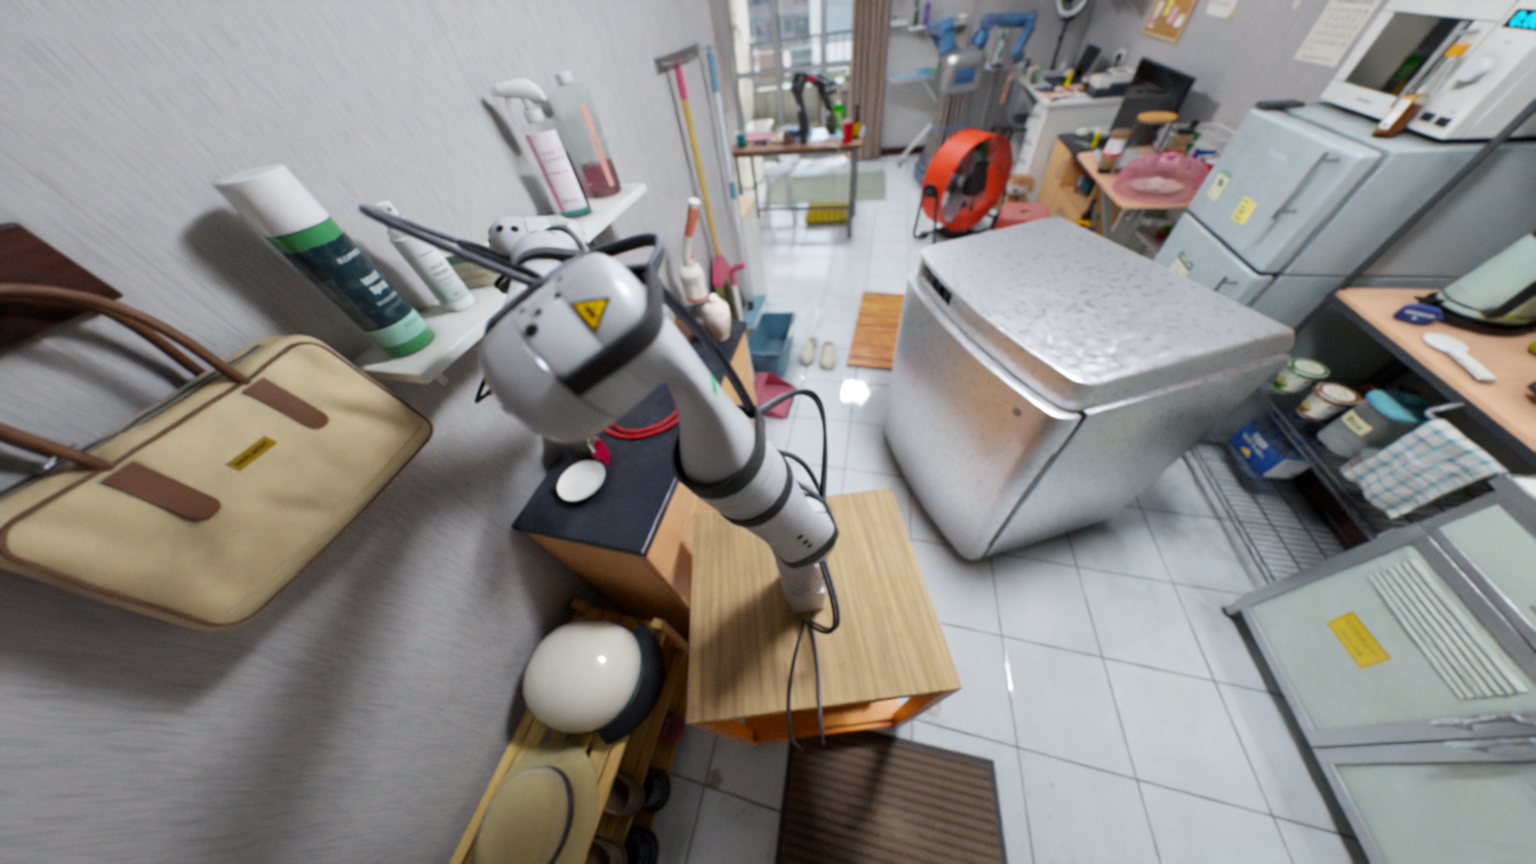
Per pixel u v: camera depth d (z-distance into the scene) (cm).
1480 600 79.5
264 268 49.4
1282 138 120.6
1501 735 75.5
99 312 37.3
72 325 37.8
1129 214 254.0
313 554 47.7
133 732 43.3
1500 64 88.6
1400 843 87.7
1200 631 132.0
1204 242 145.7
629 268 27.5
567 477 91.5
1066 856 102.9
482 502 81.4
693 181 158.0
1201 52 235.7
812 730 115.6
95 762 41.2
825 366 237.4
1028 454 103.4
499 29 75.5
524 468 90.9
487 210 76.6
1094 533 157.2
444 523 74.2
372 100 58.1
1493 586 78.1
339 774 62.0
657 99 128.5
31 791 38.0
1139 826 105.0
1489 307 99.3
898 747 120.5
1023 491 114.3
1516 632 75.0
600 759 87.8
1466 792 79.3
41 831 38.7
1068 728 119.5
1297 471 144.5
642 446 97.6
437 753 77.1
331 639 59.4
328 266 47.6
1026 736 119.3
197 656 47.1
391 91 60.2
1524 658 73.8
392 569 66.5
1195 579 142.5
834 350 241.9
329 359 48.9
